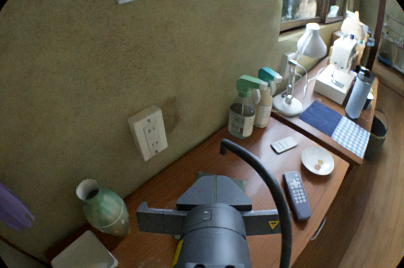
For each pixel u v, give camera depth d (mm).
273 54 762
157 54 409
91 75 327
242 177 586
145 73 413
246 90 583
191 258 117
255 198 535
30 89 247
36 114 275
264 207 513
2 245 246
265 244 438
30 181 309
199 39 466
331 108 855
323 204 501
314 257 979
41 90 265
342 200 1247
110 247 429
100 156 429
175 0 360
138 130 440
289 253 68
